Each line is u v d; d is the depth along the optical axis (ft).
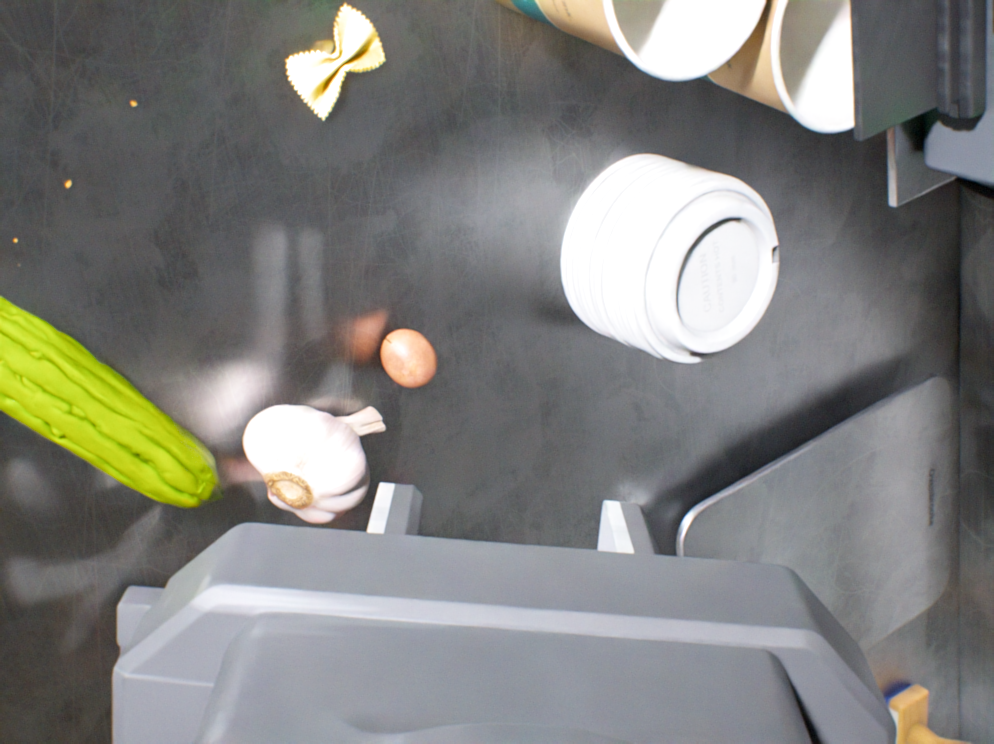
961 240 2.932
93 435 1.805
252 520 2.135
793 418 2.808
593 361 2.443
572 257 2.313
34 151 1.772
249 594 0.691
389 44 2.017
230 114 1.909
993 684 3.399
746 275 2.301
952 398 3.107
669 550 2.714
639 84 2.310
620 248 2.215
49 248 1.822
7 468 1.882
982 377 3.035
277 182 1.982
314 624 0.680
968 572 3.315
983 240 2.885
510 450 2.395
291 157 1.983
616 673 0.661
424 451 2.287
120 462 1.853
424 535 2.343
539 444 2.430
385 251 2.123
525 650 0.674
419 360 2.128
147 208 1.882
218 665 0.700
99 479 1.965
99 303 1.885
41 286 1.831
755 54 2.013
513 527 2.455
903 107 1.712
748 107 2.469
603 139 2.302
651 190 2.232
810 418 2.840
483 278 2.247
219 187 1.933
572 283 2.331
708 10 1.972
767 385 2.731
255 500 2.127
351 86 2.003
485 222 2.215
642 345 2.269
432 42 2.058
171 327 1.957
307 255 2.047
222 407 2.043
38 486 1.915
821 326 2.770
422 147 2.104
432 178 2.131
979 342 3.003
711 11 1.968
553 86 2.210
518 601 0.702
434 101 2.091
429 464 2.302
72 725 2.063
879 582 3.035
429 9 2.038
